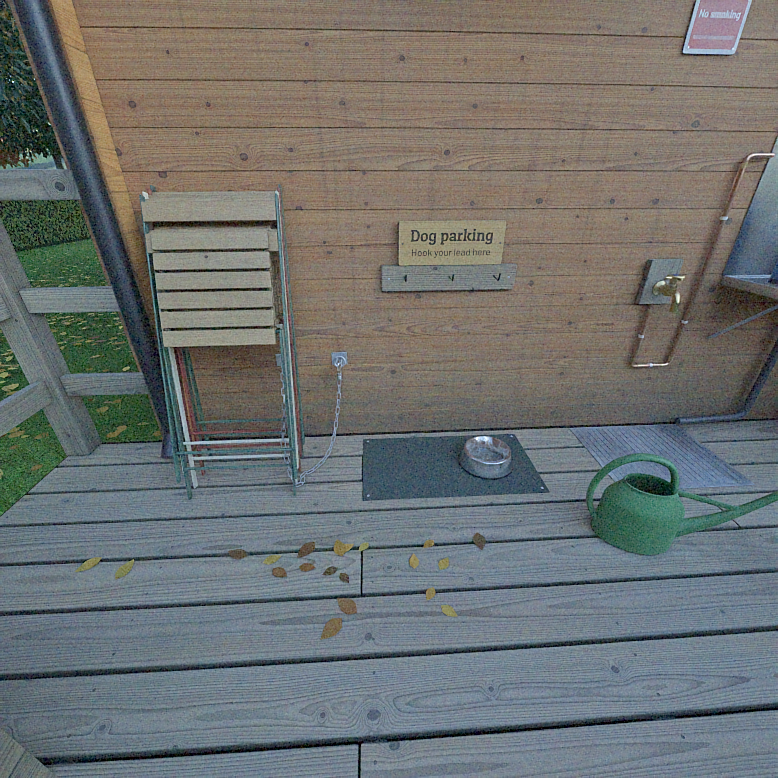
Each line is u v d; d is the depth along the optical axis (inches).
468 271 51.59
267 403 60.56
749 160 47.64
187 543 44.18
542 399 63.21
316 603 37.68
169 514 48.21
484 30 40.19
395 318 55.00
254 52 39.98
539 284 53.81
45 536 45.08
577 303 55.49
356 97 42.35
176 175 44.93
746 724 28.83
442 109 43.33
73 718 29.34
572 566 41.30
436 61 41.22
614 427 65.43
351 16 39.06
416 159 45.58
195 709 29.90
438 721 29.19
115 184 43.22
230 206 42.65
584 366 60.64
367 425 63.70
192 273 43.03
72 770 26.65
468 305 54.69
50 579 40.03
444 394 61.65
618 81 42.98
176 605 37.97
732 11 40.31
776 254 53.45
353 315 54.43
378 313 54.50
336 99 42.33
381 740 29.03
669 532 40.82
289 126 43.28
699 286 54.36
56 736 28.35
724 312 57.51
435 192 47.41
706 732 28.43
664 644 34.08
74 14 37.54
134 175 44.67
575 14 39.96
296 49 40.06
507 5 39.32
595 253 52.16
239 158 44.48
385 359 58.05
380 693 30.86
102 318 123.35
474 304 54.67
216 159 44.39
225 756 27.37
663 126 45.35
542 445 61.09
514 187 47.65
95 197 40.05
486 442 59.03
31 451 59.54
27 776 23.26
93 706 30.05
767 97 44.49
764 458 57.82
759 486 52.33
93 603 37.68
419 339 56.79
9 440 62.82
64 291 48.06
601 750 27.57
